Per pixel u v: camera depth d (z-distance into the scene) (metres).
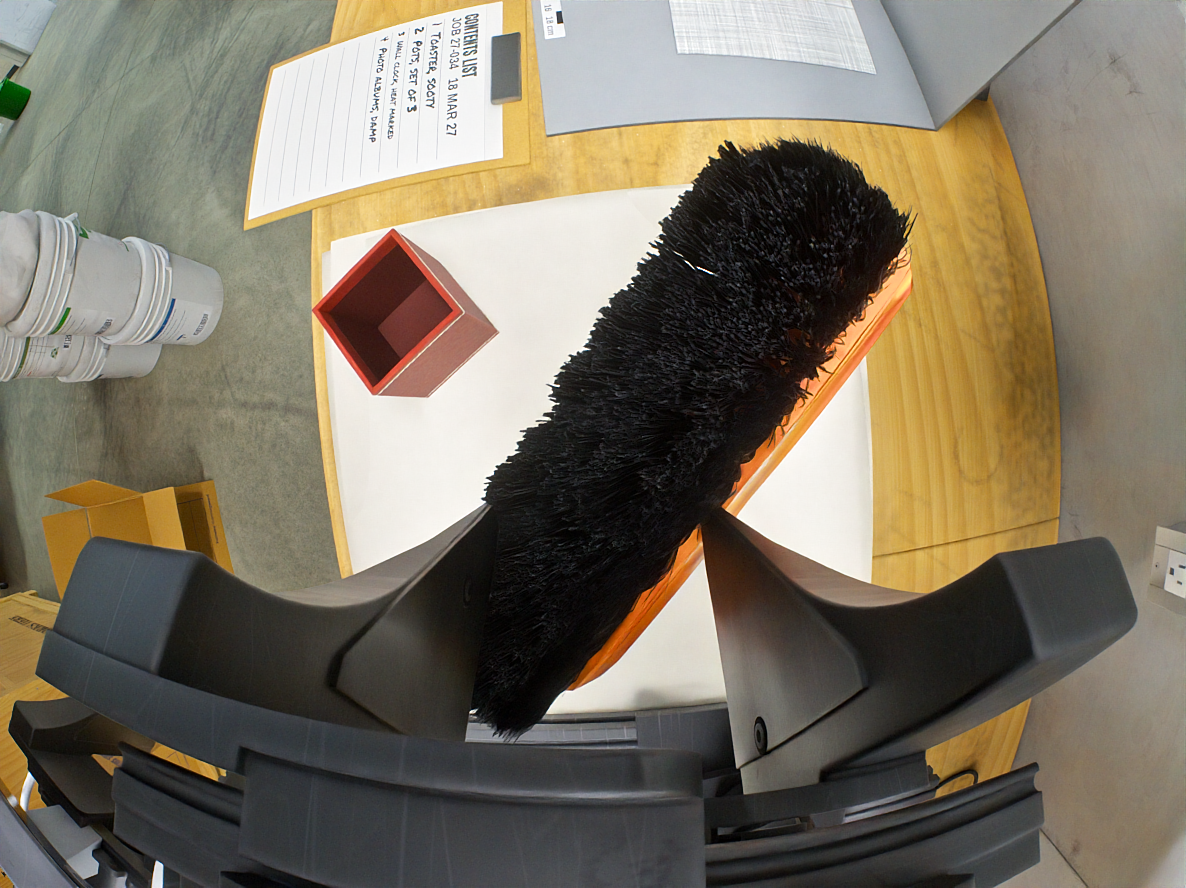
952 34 0.299
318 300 0.465
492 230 0.418
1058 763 0.355
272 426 1.386
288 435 1.384
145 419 1.433
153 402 1.425
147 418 1.432
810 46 0.400
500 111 0.433
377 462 0.440
